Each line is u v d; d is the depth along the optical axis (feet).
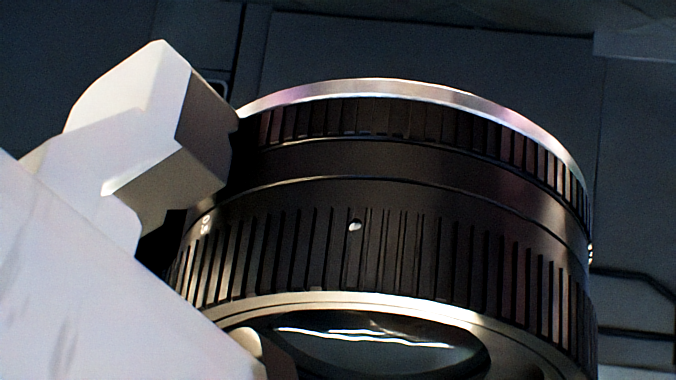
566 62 9.584
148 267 9.474
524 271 0.485
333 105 0.513
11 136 9.902
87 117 0.517
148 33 10.033
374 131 0.504
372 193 0.487
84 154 0.427
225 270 0.487
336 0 9.753
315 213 0.483
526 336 0.478
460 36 9.736
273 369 0.409
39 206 0.358
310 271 0.469
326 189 0.491
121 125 0.458
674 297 8.853
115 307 0.363
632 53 9.535
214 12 10.024
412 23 9.916
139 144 0.461
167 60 0.508
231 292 0.481
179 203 0.508
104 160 0.436
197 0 10.070
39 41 10.115
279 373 0.411
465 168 0.501
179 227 9.539
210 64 9.899
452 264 0.473
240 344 0.434
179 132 0.491
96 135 0.440
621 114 9.420
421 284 0.463
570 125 9.438
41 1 10.216
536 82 9.564
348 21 9.872
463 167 0.500
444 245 0.474
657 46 9.530
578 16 9.402
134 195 0.506
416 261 0.470
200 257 0.504
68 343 0.340
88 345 0.346
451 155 0.502
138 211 0.512
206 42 9.957
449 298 0.464
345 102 0.514
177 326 0.383
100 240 0.375
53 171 0.409
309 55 9.824
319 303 0.473
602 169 9.315
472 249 0.477
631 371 8.727
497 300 0.473
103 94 0.523
